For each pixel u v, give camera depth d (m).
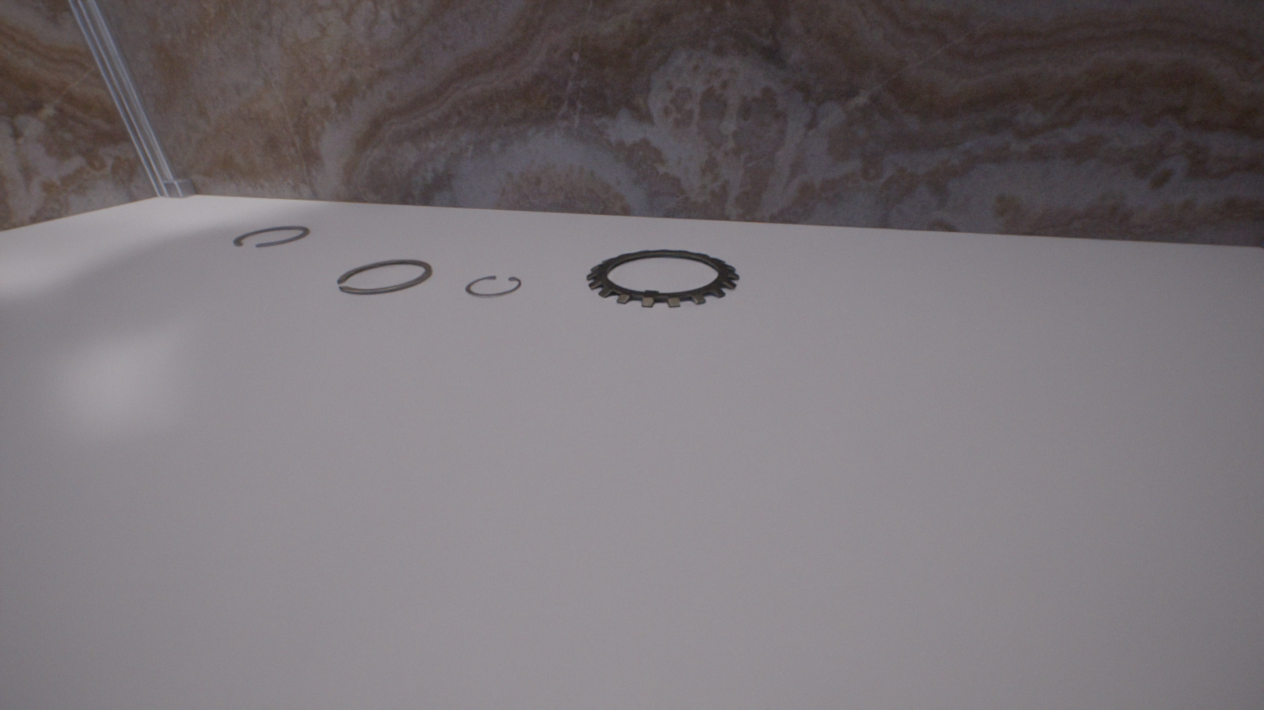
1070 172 0.368
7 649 0.128
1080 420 0.197
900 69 0.366
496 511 0.164
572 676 0.119
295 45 0.479
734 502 0.165
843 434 0.193
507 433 0.198
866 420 0.200
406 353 0.256
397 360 0.250
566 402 0.216
